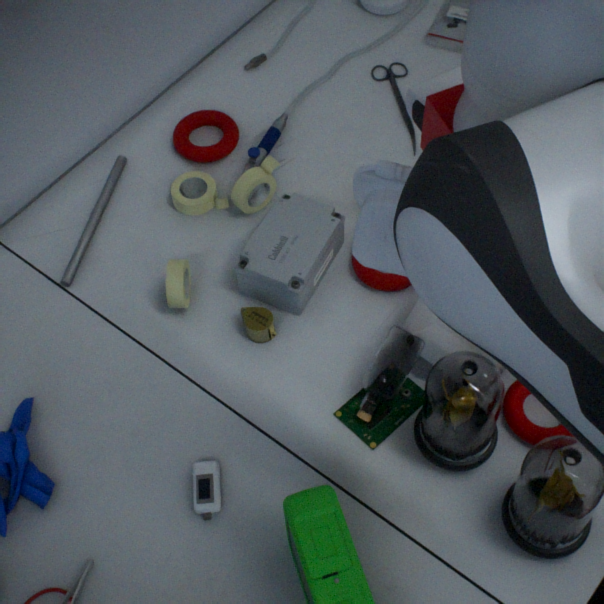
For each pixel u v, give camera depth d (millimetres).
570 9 438
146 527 966
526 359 408
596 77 454
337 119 1273
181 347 1083
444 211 410
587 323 381
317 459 1000
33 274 1150
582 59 453
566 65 460
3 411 1047
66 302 1125
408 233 432
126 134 1273
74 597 917
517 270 393
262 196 1182
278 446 1010
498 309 405
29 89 1112
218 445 1013
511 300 398
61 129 1190
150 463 1005
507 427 1012
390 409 1023
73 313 1115
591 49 446
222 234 1172
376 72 1320
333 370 1059
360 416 1007
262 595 922
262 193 1182
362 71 1323
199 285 1131
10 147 1136
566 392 395
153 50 1253
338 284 1123
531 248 393
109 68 1203
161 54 1270
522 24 454
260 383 1053
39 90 1126
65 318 1112
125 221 1190
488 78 489
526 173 402
